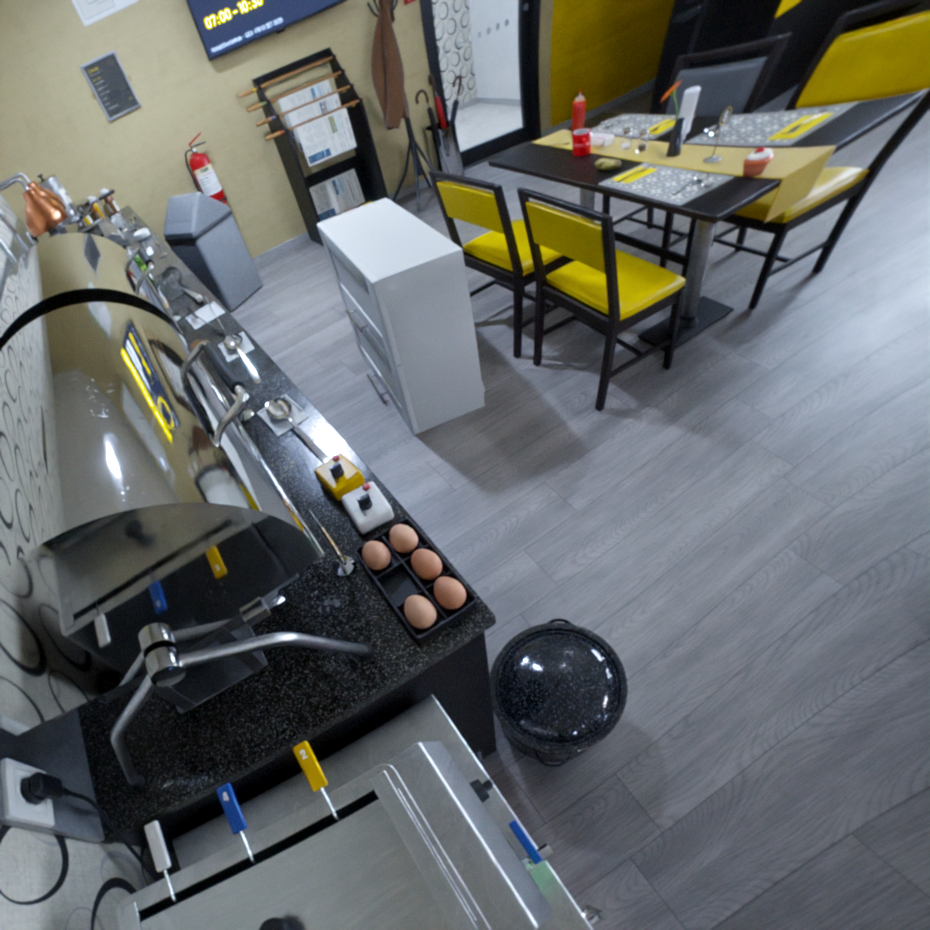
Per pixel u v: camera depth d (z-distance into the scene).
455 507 1.990
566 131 2.244
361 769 0.760
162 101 2.946
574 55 3.823
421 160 3.942
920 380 1.660
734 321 2.124
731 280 2.301
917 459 1.492
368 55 3.243
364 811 0.511
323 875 0.481
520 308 2.200
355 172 3.775
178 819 0.760
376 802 0.514
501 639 1.619
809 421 1.695
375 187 3.759
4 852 0.532
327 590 0.862
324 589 0.865
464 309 1.891
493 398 2.284
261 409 1.221
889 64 1.735
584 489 1.854
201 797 0.726
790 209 1.812
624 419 1.988
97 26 2.579
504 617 1.661
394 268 1.745
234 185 3.510
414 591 0.808
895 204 2.275
